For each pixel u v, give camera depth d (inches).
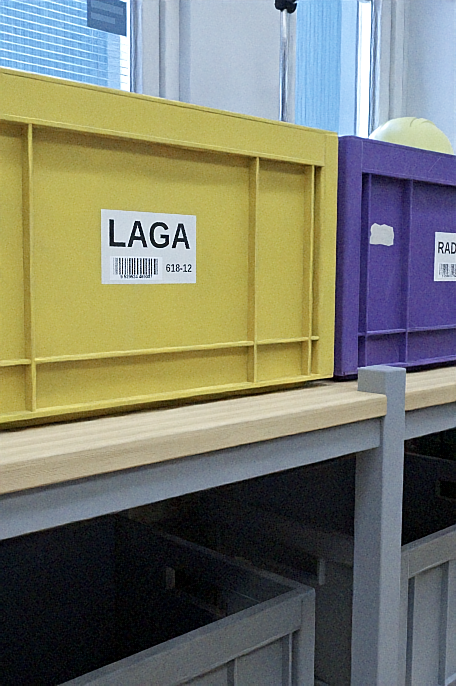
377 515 26.74
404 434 27.49
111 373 21.93
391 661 27.61
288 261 26.55
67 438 19.15
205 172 23.75
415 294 31.86
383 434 26.38
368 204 28.82
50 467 17.63
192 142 22.87
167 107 22.17
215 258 24.28
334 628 34.78
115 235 21.67
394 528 27.14
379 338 30.40
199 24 58.46
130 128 21.36
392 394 26.47
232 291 24.87
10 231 19.54
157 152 22.46
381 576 26.83
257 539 37.38
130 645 35.75
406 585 32.27
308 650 28.20
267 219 25.72
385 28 76.49
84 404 21.11
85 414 21.73
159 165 22.55
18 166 19.56
